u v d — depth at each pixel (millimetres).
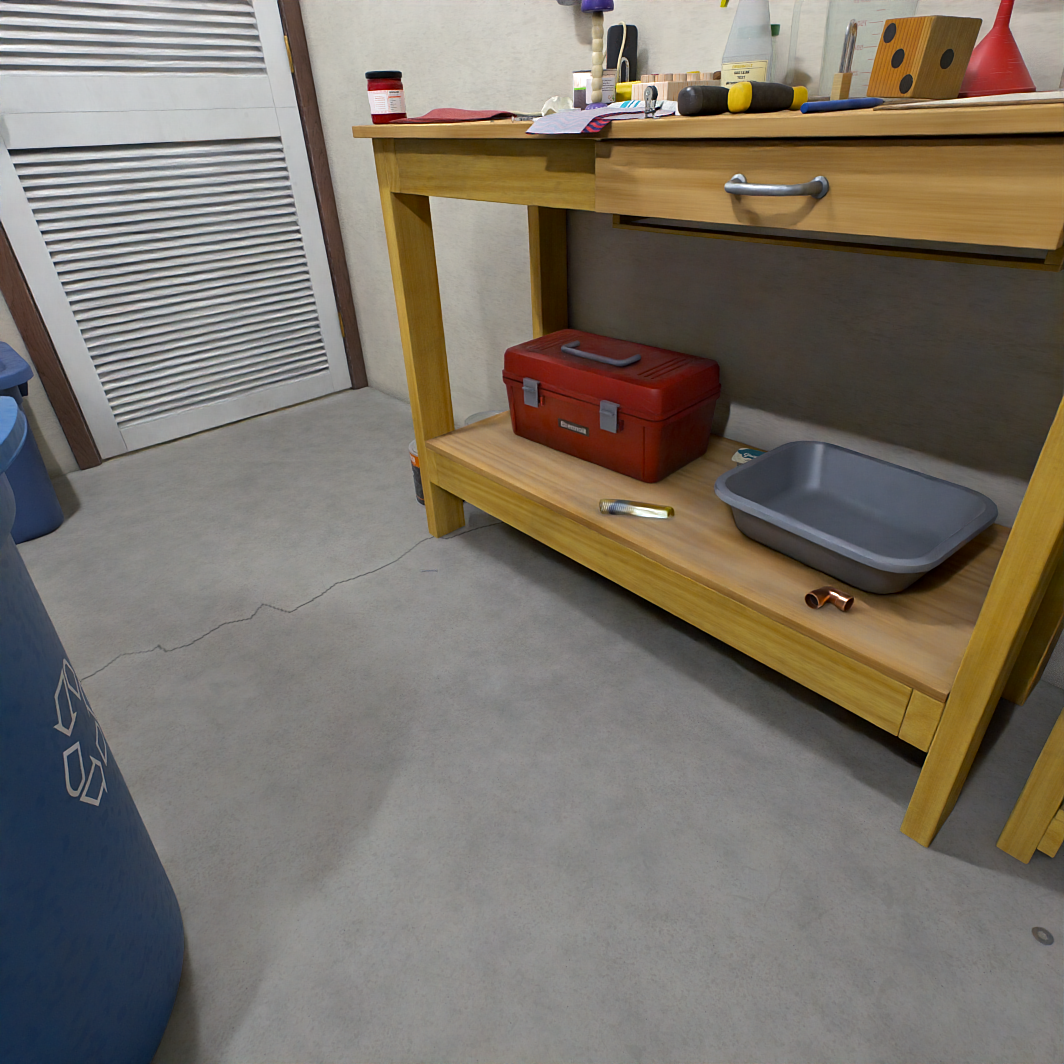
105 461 2181
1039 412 1078
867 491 1213
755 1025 793
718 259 1377
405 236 1360
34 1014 613
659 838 993
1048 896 907
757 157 755
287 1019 818
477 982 842
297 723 1209
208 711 1243
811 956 853
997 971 834
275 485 1995
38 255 1886
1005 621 768
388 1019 813
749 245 1318
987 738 1125
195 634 1430
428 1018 812
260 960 875
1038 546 714
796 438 1400
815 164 715
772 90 829
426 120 1184
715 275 1395
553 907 915
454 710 1219
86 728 693
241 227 2197
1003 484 1153
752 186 725
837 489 1254
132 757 1161
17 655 581
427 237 1393
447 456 1521
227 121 2068
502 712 1210
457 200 1888
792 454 1266
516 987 835
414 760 1129
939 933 872
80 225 1925
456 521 1733
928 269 1114
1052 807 885
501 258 1846
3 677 560
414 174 1231
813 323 1284
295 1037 802
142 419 2211
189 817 1057
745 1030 790
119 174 1948
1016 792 1039
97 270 1995
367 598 1511
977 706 830
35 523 1768
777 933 877
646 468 1330
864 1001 811
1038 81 939
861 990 820
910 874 937
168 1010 807
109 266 2016
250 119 2106
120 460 2183
